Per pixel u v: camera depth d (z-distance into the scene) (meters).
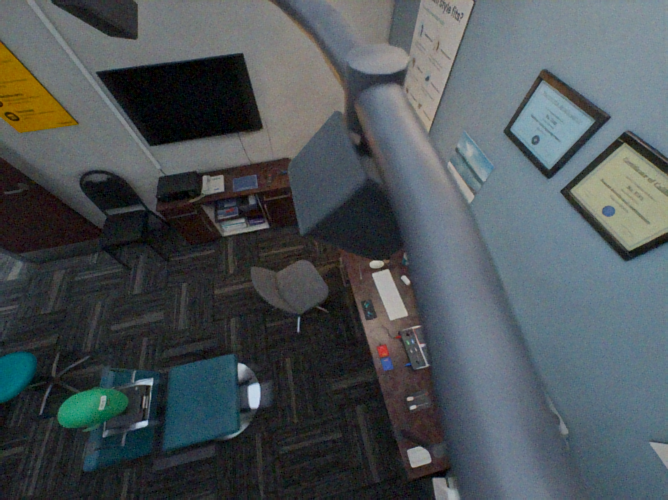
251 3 1.598
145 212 2.603
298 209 0.270
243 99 1.978
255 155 2.526
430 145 0.144
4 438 2.022
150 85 1.764
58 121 1.888
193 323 2.458
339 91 2.184
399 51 0.187
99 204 2.476
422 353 1.554
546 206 1.000
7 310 2.567
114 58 1.670
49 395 2.170
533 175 1.027
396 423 1.405
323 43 0.240
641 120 0.689
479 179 1.317
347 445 1.952
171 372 1.773
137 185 2.507
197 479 1.869
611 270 0.831
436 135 1.608
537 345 1.183
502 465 0.073
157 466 1.360
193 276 2.715
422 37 1.521
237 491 1.831
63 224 2.462
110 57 1.662
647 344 0.779
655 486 0.836
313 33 0.259
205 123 2.066
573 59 0.812
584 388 1.004
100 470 1.908
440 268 0.107
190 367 1.786
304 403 2.099
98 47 1.608
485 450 0.077
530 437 0.075
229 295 2.596
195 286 2.656
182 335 2.402
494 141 1.180
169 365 2.270
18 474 1.906
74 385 2.205
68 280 2.723
